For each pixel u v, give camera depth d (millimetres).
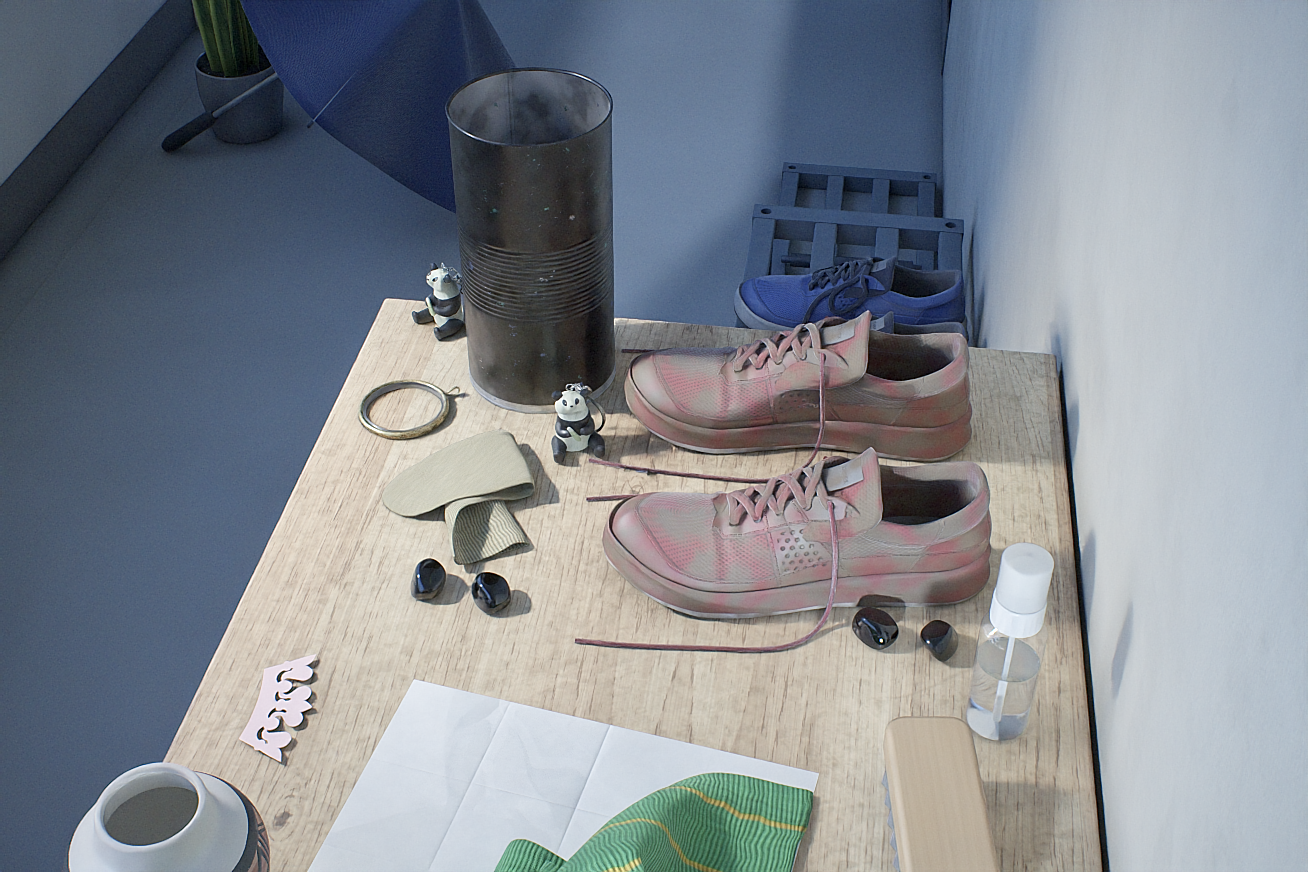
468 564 962
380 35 2458
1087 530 959
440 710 873
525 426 1064
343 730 862
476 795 828
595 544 976
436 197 2586
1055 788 834
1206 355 692
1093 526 939
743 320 1825
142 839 769
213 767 842
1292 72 595
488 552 966
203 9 2784
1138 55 931
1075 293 1096
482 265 1016
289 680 890
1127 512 838
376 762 845
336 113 2368
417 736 859
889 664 901
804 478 920
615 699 880
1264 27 643
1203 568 663
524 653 906
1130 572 816
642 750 852
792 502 909
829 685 888
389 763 844
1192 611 675
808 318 1800
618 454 1042
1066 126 1221
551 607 934
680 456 1041
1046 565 791
